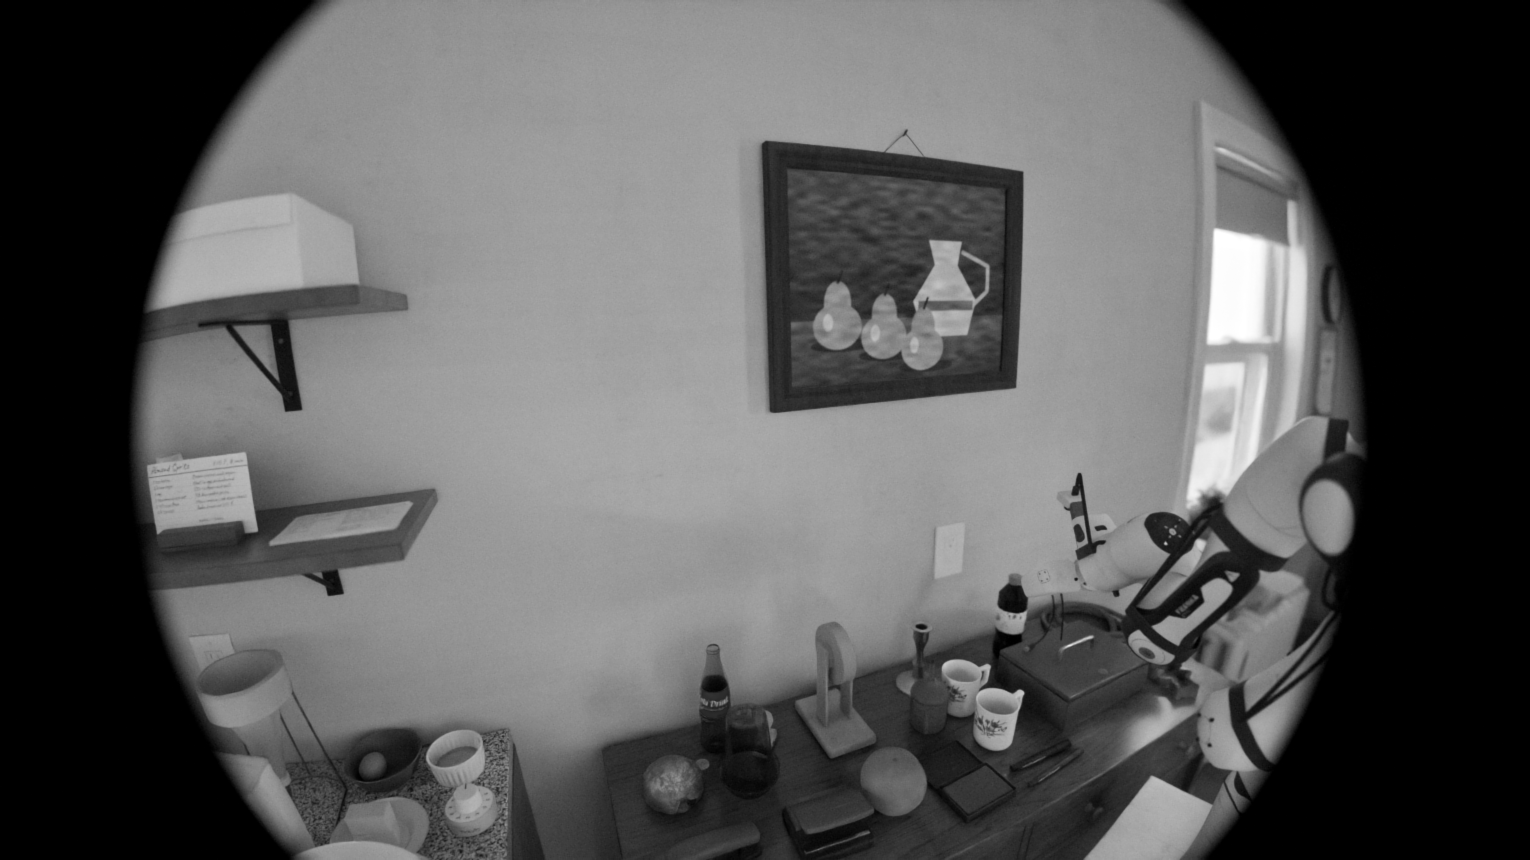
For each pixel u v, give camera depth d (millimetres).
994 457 1181
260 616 731
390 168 688
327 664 781
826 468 1032
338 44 623
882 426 1058
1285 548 514
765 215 882
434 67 678
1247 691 518
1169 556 658
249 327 661
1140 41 1120
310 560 552
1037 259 1117
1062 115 1071
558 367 825
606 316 835
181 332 580
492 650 874
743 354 926
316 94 629
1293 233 1598
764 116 856
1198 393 1416
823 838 743
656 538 938
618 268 826
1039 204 1091
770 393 949
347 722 807
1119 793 891
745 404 946
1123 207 1186
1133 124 1153
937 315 1038
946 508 1160
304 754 788
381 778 757
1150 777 843
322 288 508
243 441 684
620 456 886
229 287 480
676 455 920
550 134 753
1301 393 1703
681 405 906
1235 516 554
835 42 870
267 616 735
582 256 805
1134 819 765
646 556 938
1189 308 1349
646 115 793
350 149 663
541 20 712
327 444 728
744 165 862
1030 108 1037
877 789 771
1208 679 1005
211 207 454
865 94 908
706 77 811
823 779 872
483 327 776
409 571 803
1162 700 970
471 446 802
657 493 922
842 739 933
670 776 820
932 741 940
